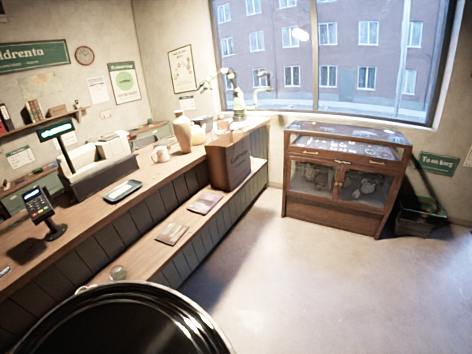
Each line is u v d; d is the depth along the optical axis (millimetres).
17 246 504
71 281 576
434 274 998
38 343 248
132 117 2679
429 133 1207
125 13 2015
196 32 1874
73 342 266
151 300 378
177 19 1881
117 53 2154
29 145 1508
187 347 283
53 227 558
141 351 271
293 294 1171
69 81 1731
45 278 485
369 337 798
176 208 1076
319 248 1497
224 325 1030
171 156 1189
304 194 1646
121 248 790
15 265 421
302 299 1126
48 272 496
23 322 401
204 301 1194
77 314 325
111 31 1958
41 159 1656
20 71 1231
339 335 860
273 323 1009
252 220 1933
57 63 1535
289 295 1170
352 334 844
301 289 1195
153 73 2524
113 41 2038
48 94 1560
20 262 434
